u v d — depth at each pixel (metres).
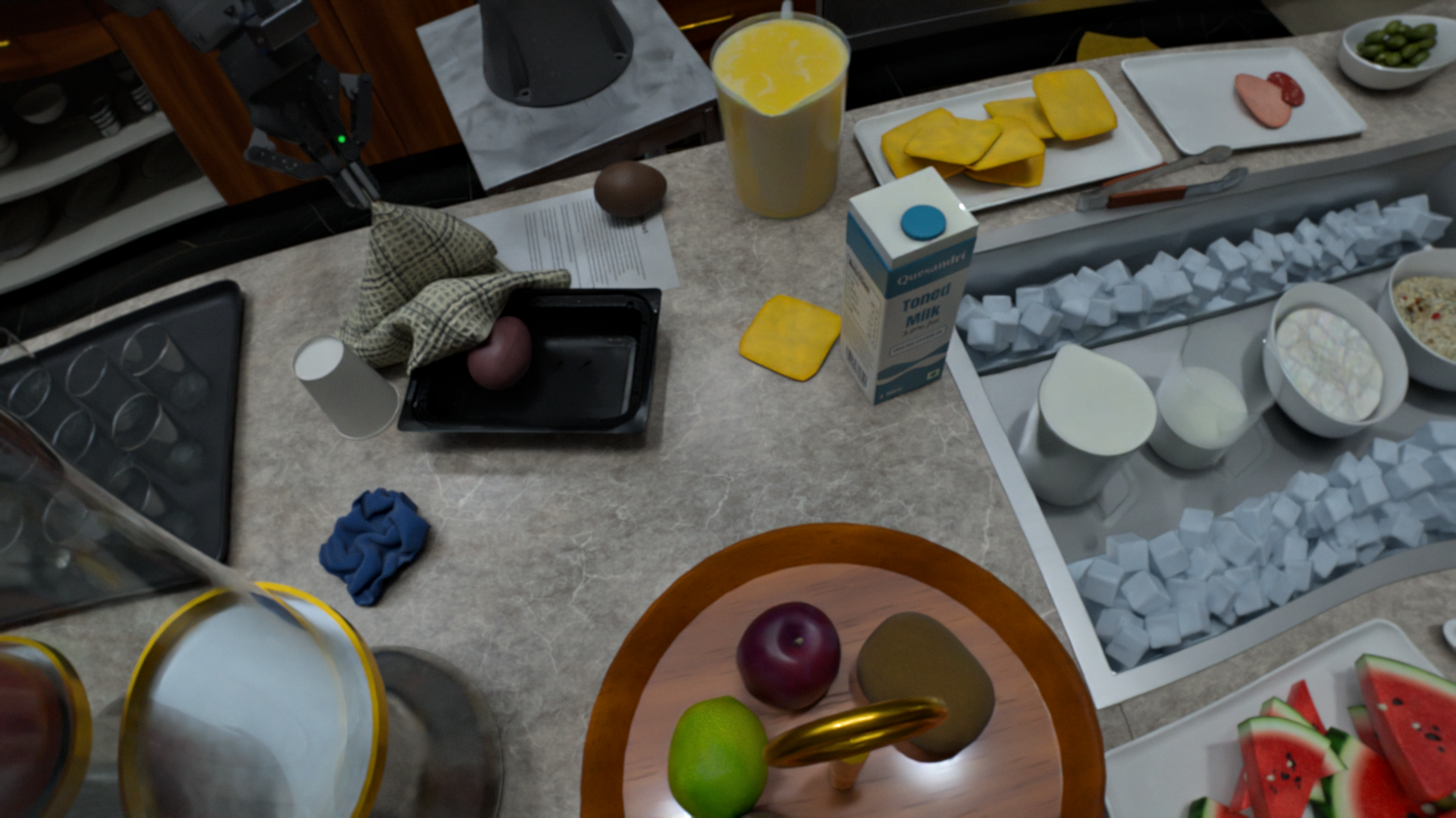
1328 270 0.892
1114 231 0.850
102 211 2.250
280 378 0.845
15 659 0.488
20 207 2.280
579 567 0.704
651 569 0.696
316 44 1.846
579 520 0.727
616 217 0.907
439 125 2.125
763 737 0.383
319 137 0.663
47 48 1.615
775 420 0.757
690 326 0.822
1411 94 0.893
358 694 0.478
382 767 0.452
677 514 0.719
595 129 1.204
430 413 0.758
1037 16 2.325
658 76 1.249
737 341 0.807
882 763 0.399
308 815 0.441
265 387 0.841
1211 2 2.353
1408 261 0.814
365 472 0.776
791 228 0.873
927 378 0.748
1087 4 2.215
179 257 2.249
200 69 1.797
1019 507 0.687
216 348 0.873
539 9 1.136
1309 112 0.888
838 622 0.437
